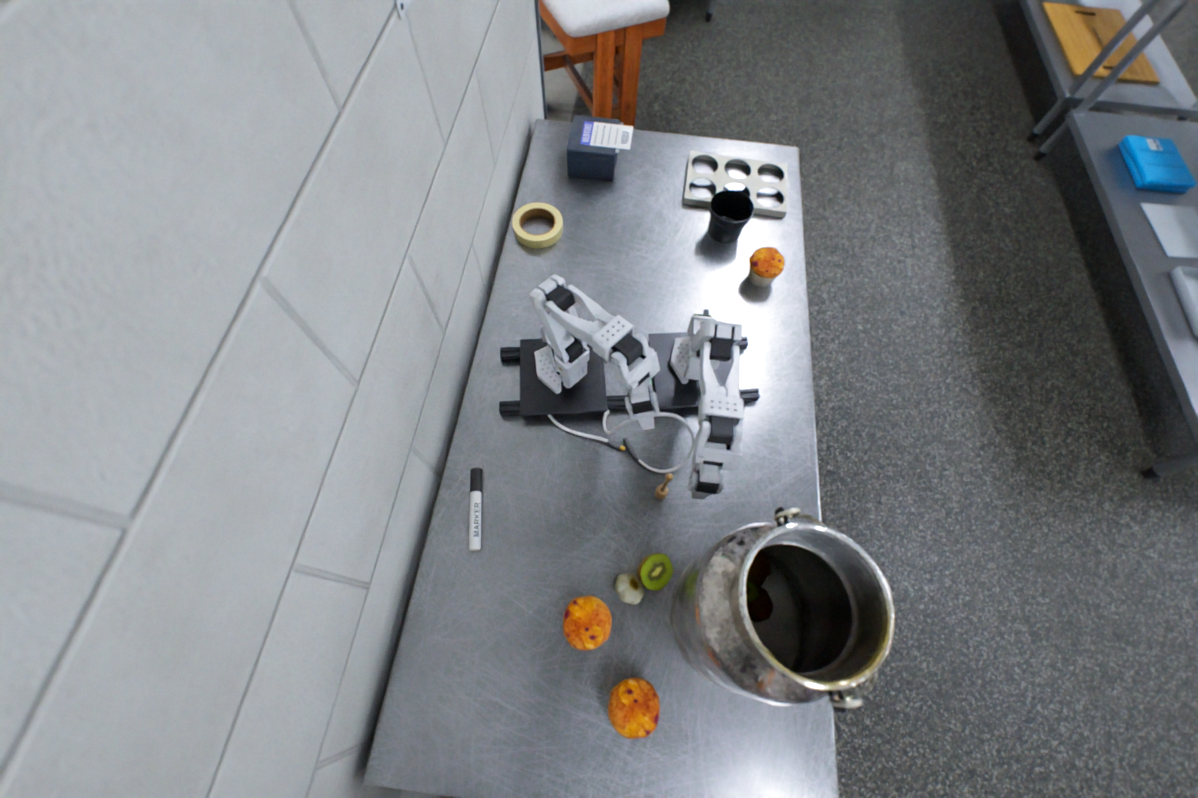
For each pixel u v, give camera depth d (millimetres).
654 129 2616
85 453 300
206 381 382
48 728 298
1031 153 2628
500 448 926
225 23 361
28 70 251
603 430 910
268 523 473
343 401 577
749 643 552
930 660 1608
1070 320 2186
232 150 380
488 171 1011
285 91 428
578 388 951
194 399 373
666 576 816
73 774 316
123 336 315
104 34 283
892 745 1508
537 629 801
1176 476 1897
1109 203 2146
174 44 325
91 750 326
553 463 917
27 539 275
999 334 2143
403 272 689
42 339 271
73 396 290
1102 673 1608
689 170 1217
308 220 478
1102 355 2115
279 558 495
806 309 1078
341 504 600
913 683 1579
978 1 3216
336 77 494
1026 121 2735
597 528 870
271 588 489
